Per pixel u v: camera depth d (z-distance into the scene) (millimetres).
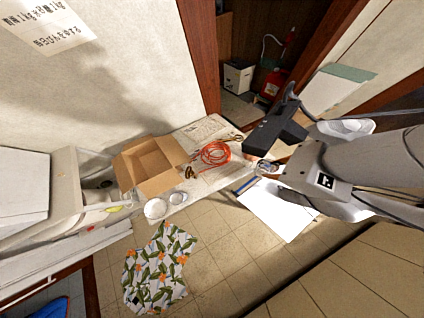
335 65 848
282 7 975
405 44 685
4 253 491
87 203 611
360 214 247
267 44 1256
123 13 267
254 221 991
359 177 107
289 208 531
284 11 982
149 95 463
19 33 230
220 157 586
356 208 252
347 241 851
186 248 955
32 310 893
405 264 561
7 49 239
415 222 195
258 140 117
